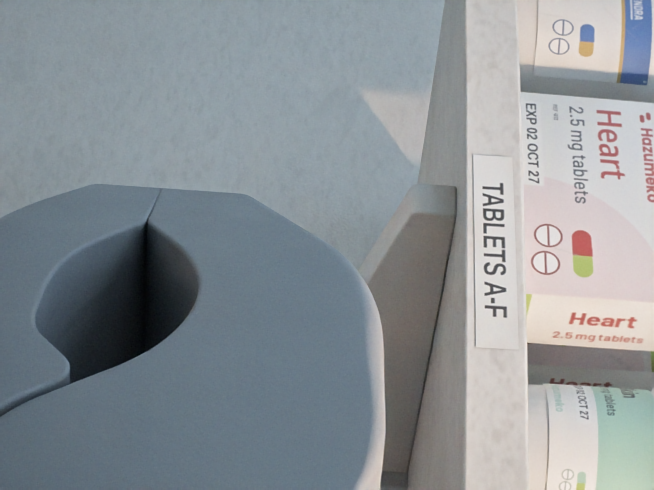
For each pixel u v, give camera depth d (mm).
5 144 753
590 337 507
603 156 526
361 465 187
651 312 495
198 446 188
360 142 764
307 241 245
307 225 734
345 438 192
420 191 519
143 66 785
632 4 567
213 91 778
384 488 646
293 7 812
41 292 218
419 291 549
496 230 486
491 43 531
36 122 762
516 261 481
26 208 253
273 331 213
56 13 803
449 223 518
